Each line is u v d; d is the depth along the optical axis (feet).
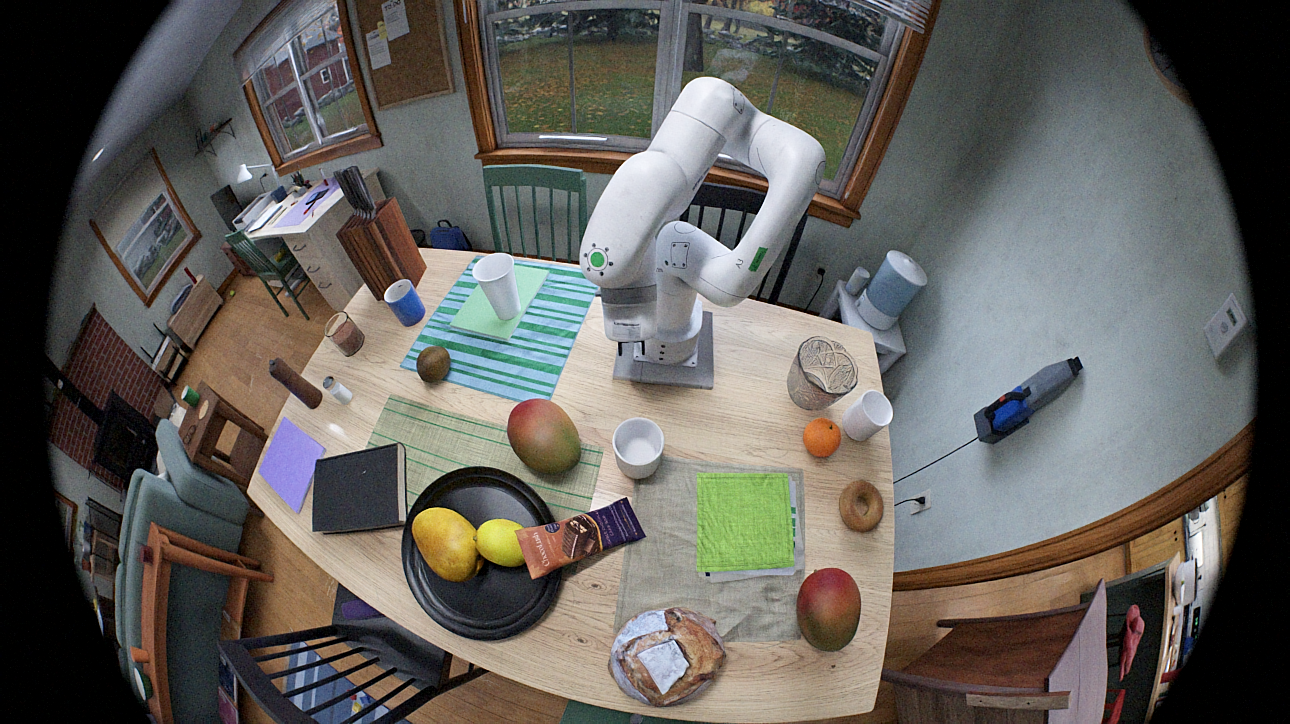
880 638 1.365
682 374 2.224
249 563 2.374
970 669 1.617
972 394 2.618
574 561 1.485
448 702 2.436
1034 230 1.714
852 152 3.407
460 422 1.981
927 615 3.192
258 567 2.551
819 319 2.665
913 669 2.323
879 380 2.374
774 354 2.429
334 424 1.859
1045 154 1.317
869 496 1.791
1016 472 1.800
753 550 1.684
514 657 1.296
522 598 1.460
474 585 1.460
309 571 2.899
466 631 1.292
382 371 2.134
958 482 2.545
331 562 1.355
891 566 1.615
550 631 1.403
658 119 3.705
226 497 2.259
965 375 2.774
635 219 1.107
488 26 2.654
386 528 1.546
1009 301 2.151
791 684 1.264
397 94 3.254
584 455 1.941
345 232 1.844
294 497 1.482
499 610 1.408
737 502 1.831
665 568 1.632
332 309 5.569
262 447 3.268
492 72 3.278
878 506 1.735
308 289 5.915
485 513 1.676
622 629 1.384
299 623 2.381
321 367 2.098
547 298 2.581
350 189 1.667
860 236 4.235
